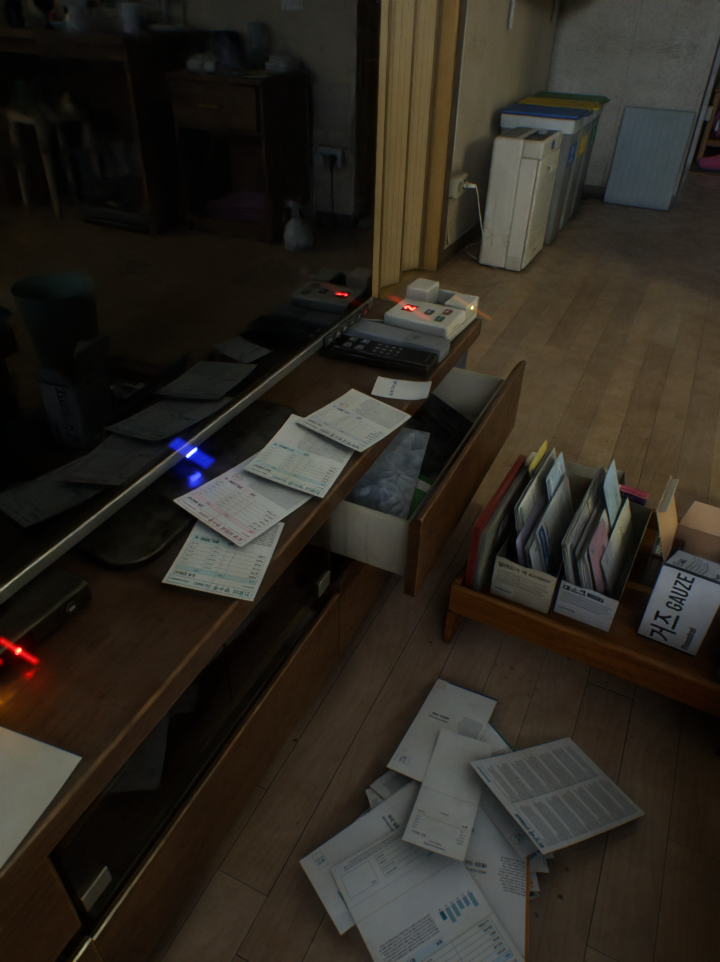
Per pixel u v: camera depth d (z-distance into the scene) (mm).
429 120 2432
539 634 1089
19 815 510
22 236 548
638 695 1127
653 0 3196
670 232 3249
